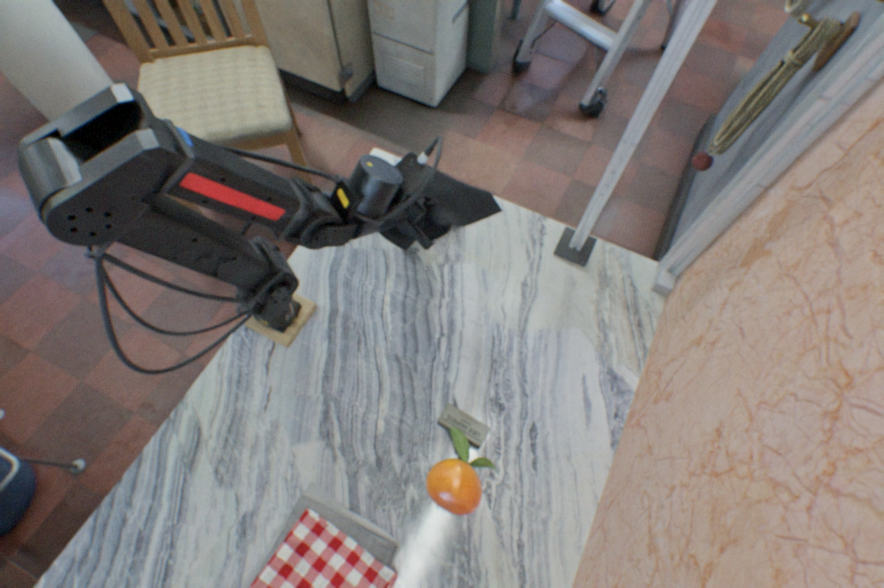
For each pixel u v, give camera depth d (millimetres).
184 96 1419
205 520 608
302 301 734
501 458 648
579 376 702
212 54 1516
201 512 612
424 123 2063
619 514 537
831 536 248
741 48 2320
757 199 566
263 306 655
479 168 1952
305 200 546
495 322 740
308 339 722
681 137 2050
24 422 1465
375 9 1793
